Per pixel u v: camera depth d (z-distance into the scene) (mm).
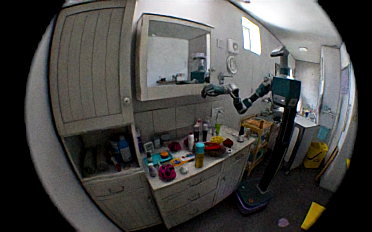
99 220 381
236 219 951
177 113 1105
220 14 1101
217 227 881
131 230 675
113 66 452
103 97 459
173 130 1123
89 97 419
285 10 882
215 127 1317
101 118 466
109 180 528
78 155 511
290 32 1491
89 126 435
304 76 3360
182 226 911
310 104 3266
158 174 705
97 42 374
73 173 393
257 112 2003
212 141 1095
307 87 3337
